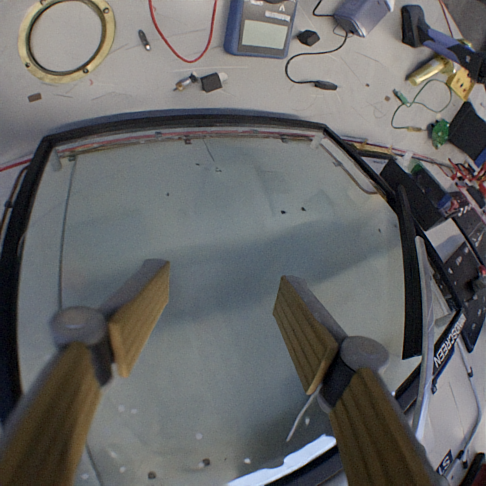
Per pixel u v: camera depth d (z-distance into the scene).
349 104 0.373
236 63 0.255
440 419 0.126
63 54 0.152
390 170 0.347
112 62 0.193
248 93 0.304
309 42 0.217
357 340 0.060
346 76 0.312
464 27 0.627
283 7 0.168
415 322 0.127
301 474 0.073
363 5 0.156
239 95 0.303
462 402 0.136
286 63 0.272
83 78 0.192
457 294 0.172
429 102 0.408
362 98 0.365
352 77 0.315
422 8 0.164
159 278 0.093
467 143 0.481
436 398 0.142
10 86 0.140
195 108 0.299
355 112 0.396
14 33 0.092
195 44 0.214
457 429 0.114
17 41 0.102
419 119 0.465
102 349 0.051
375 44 0.252
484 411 0.122
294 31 0.225
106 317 0.059
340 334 0.065
